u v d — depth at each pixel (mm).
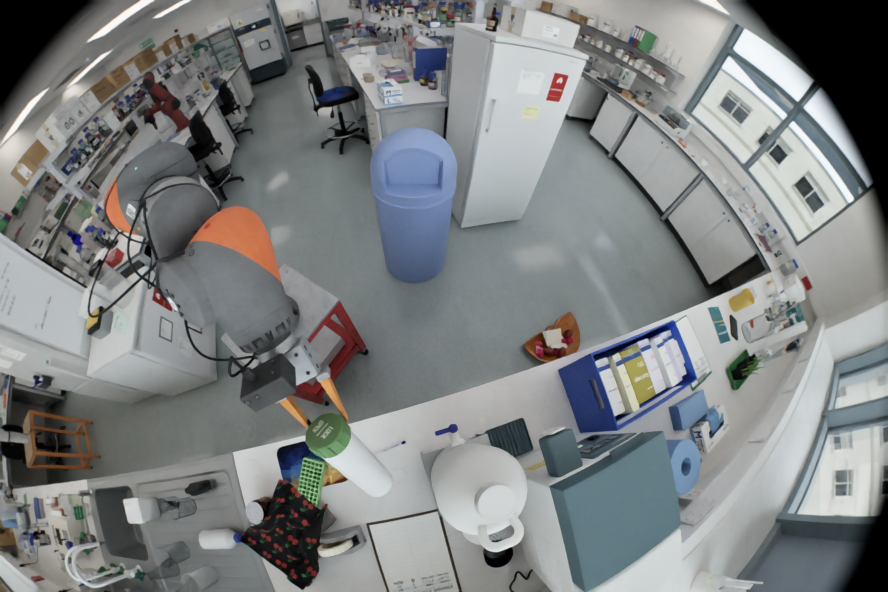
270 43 2809
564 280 1966
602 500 367
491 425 795
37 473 1093
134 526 818
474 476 399
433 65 1379
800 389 528
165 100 1084
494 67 802
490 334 1834
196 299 245
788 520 306
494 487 354
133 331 970
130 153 1275
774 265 1110
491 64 789
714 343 871
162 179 264
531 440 780
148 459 1546
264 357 348
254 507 634
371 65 1686
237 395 1716
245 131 2668
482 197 1752
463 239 2063
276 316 328
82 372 924
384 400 1713
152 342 1111
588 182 2367
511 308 1890
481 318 1867
